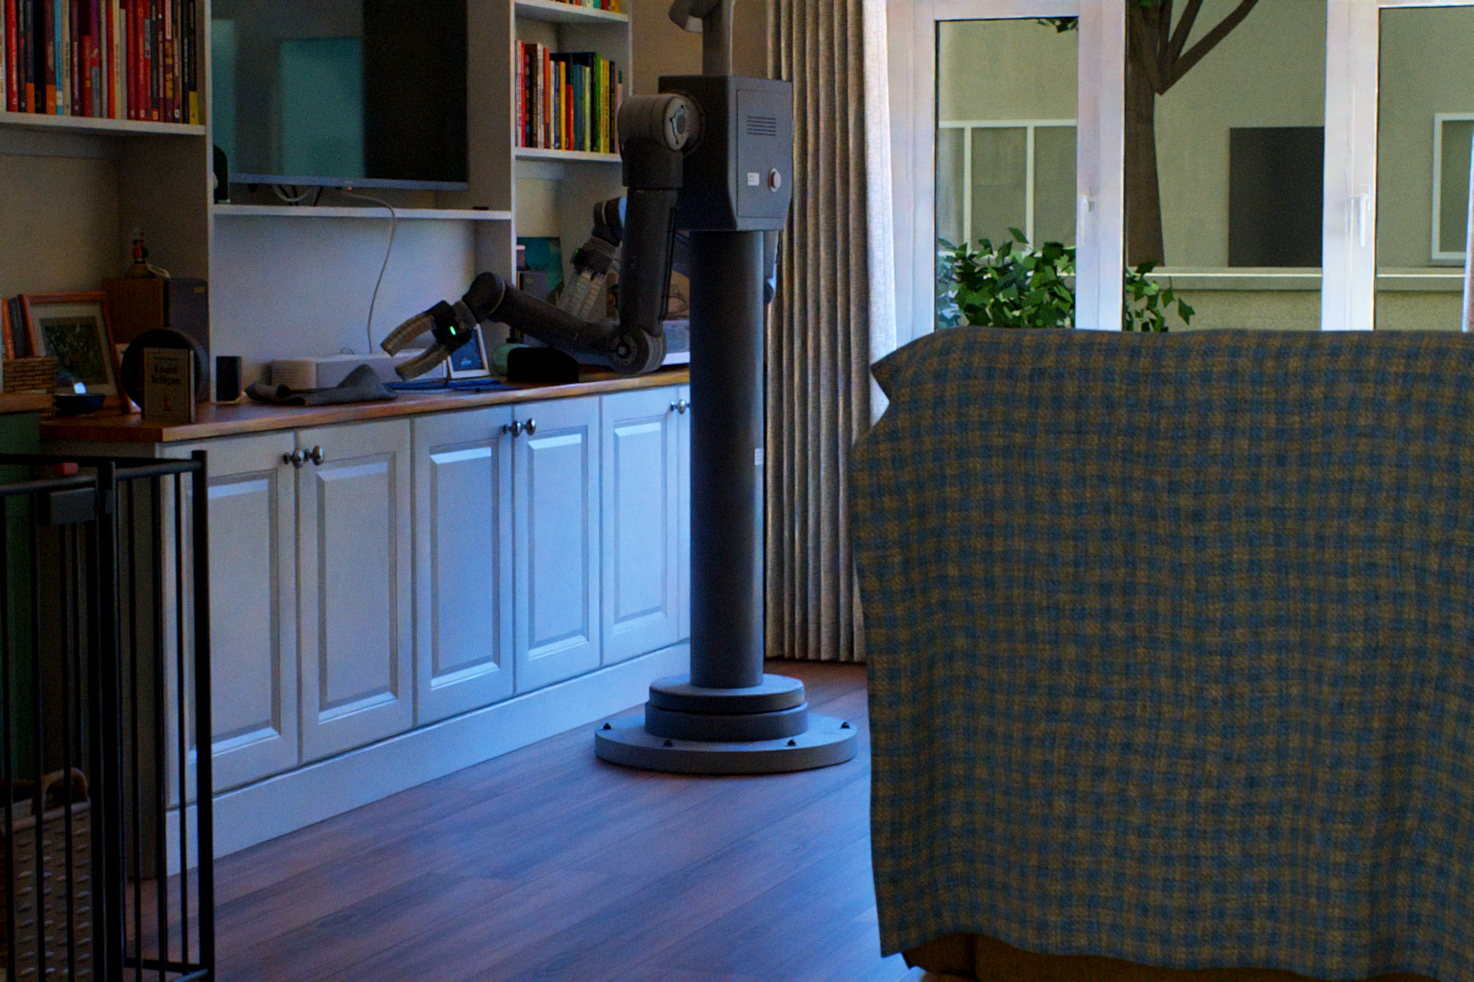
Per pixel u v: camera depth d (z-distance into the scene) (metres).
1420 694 3.279
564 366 6.427
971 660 3.475
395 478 5.650
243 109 5.845
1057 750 3.405
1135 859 3.393
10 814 3.707
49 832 3.978
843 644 7.396
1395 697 3.266
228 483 5.098
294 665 5.312
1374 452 3.243
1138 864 3.391
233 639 5.115
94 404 5.202
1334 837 3.278
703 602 6.067
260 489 5.186
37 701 3.756
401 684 5.697
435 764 5.834
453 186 6.699
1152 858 3.380
